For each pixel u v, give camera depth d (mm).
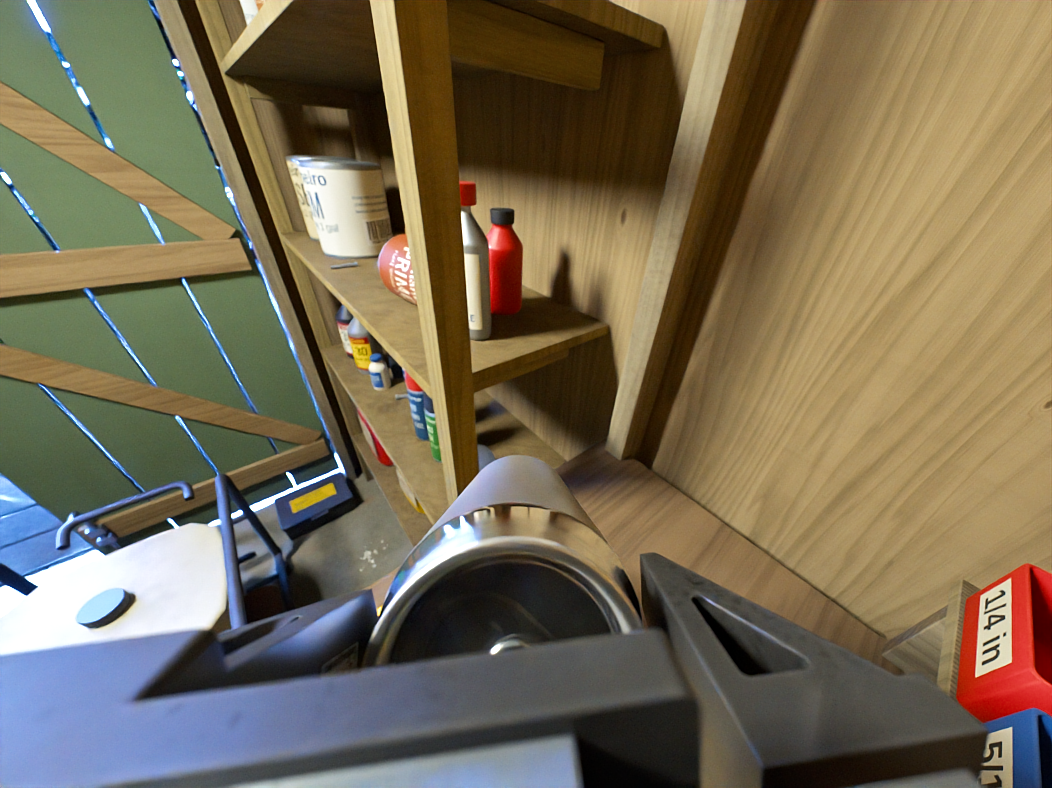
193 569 811
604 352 623
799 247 359
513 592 73
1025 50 232
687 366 505
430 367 380
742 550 473
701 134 341
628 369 516
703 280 446
